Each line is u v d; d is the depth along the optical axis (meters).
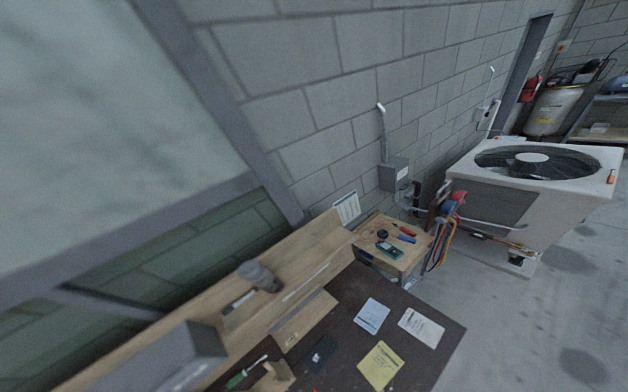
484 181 1.273
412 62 0.940
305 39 0.583
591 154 1.216
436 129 1.458
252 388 0.764
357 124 0.892
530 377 1.127
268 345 0.887
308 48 0.600
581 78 2.521
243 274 0.549
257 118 0.597
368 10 0.672
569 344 1.207
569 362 1.145
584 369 1.112
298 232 0.729
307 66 0.623
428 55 0.993
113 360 0.489
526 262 1.606
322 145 0.813
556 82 2.593
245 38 0.491
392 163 1.117
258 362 0.840
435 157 1.702
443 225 0.876
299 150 0.750
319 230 0.806
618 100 2.354
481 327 1.362
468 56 1.263
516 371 1.157
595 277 1.475
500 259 1.670
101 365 0.475
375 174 1.188
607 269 1.503
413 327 0.833
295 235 0.722
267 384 0.765
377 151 1.091
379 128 1.009
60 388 0.448
